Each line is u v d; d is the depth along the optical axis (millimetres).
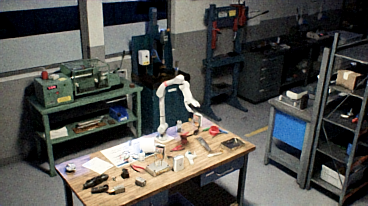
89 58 4866
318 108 3892
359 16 8736
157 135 3509
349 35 7663
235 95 6303
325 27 7997
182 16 5525
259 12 6531
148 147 3216
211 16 5356
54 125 4666
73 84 4390
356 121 3792
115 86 4693
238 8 5603
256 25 6606
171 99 5149
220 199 3755
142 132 5394
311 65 7655
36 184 4252
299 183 4371
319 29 7312
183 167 3103
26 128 4604
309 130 4041
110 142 5161
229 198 3773
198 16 5715
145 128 5296
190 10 5581
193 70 6023
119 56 5201
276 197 4160
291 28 6733
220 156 3276
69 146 5033
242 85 6601
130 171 3029
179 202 3565
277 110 4461
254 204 4040
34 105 4209
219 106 6372
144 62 5006
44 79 4199
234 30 5806
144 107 5182
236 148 3385
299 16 7298
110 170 3034
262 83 6359
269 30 6873
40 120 4683
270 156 4646
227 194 3831
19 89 4393
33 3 4294
